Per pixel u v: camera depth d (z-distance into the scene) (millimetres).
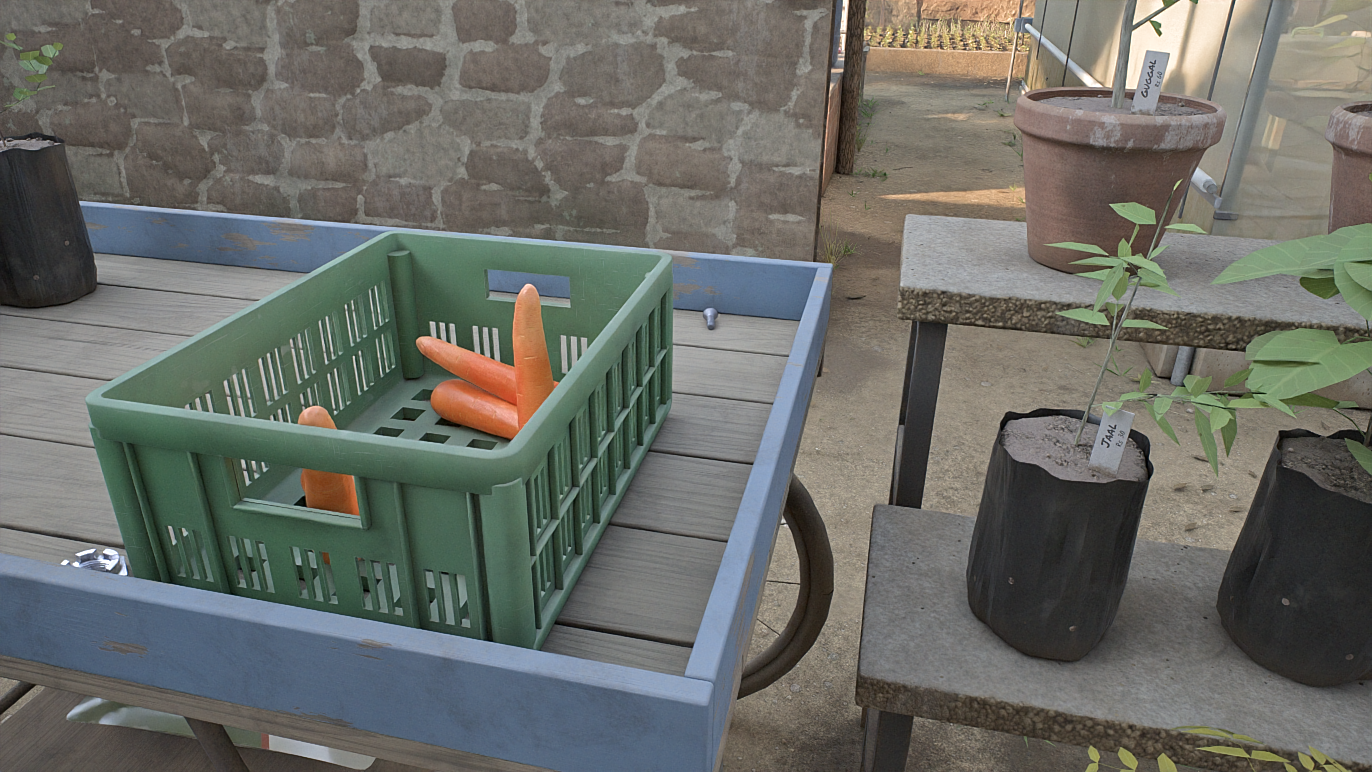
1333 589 761
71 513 780
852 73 4994
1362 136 881
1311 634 782
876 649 843
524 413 762
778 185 2843
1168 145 882
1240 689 803
